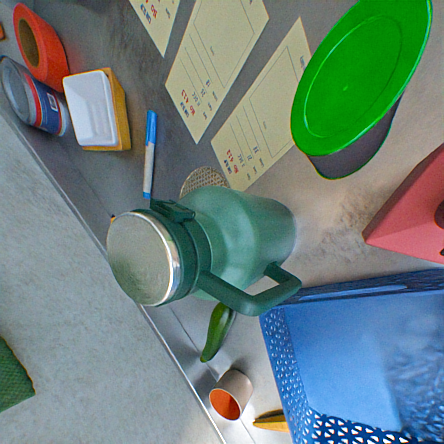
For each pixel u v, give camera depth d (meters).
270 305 0.160
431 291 0.205
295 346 0.400
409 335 0.311
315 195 0.317
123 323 0.475
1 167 0.472
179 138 0.401
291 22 0.290
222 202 0.187
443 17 0.241
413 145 0.264
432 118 0.255
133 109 0.435
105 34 0.422
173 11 0.352
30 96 0.491
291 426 0.341
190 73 0.361
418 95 0.256
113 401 0.396
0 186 0.452
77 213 0.515
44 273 0.421
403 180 0.274
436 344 0.302
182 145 0.402
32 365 0.350
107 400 0.391
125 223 0.142
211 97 0.353
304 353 0.396
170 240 0.134
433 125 0.256
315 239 0.333
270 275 0.233
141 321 0.507
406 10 0.150
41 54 0.462
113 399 0.398
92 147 0.475
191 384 0.502
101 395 0.389
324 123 0.176
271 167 0.335
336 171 0.255
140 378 0.445
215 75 0.343
